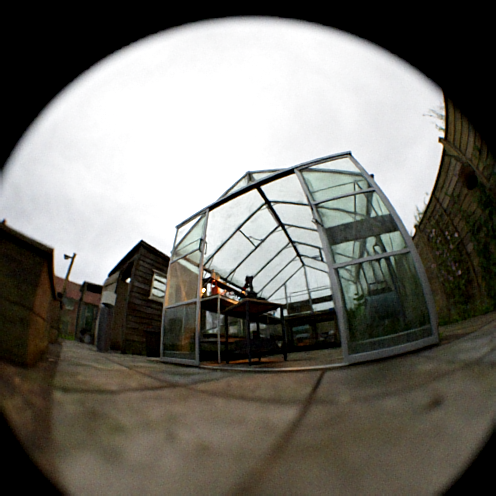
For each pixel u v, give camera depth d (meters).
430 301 0.624
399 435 0.111
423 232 1.795
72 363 0.525
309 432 0.208
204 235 1.763
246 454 0.161
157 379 0.682
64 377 0.283
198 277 1.603
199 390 0.551
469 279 0.850
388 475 0.054
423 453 0.051
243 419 0.291
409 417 0.139
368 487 0.052
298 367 1.037
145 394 0.403
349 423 0.204
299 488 0.083
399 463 0.062
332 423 0.222
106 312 1.940
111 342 2.802
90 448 0.079
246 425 0.261
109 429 0.149
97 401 0.239
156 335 2.399
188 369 1.133
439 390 0.156
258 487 0.092
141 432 0.179
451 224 0.982
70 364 0.487
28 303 0.205
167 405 0.343
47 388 0.153
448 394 0.121
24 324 0.177
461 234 0.854
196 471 0.114
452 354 0.286
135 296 2.681
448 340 0.516
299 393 0.458
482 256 0.537
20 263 0.169
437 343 0.553
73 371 0.394
